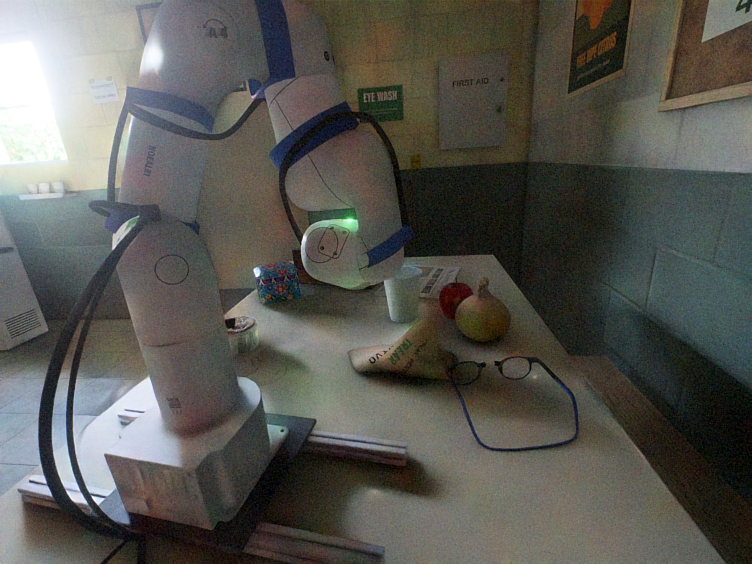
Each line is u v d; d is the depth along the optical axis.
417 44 2.083
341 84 2.196
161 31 0.292
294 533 0.345
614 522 0.356
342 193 0.386
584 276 1.481
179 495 0.341
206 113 0.397
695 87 0.849
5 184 2.673
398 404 0.547
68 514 0.240
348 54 2.139
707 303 0.845
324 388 0.598
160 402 0.363
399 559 0.336
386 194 0.389
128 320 2.910
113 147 0.387
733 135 0.765
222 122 2.352
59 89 2.400
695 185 0.873
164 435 0.365
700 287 0.865
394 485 0.413
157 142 0.402
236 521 0.354
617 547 0.334
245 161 2.417
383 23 2.068
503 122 2.029
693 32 0.851
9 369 2.268
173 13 0.285
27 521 0.399
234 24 0.306
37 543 0.374
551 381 0.577
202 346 0.352
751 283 0.731
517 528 0.357
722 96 0.764
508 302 0.887
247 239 2.598
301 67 0.348
